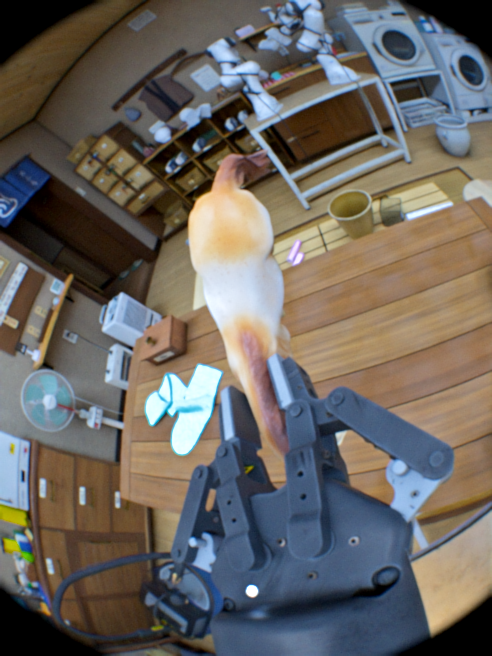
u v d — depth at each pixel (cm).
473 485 20.3
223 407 14.3
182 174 250.3
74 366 164.2
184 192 239.1
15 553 50.7
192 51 127.9
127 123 187.4
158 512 131.8
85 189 208.0
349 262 48.5
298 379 12.6
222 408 14.3
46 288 157.7
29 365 131.6
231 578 6.8
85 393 165.1
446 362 30.9
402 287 40.0
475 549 16.6
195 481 11.7
